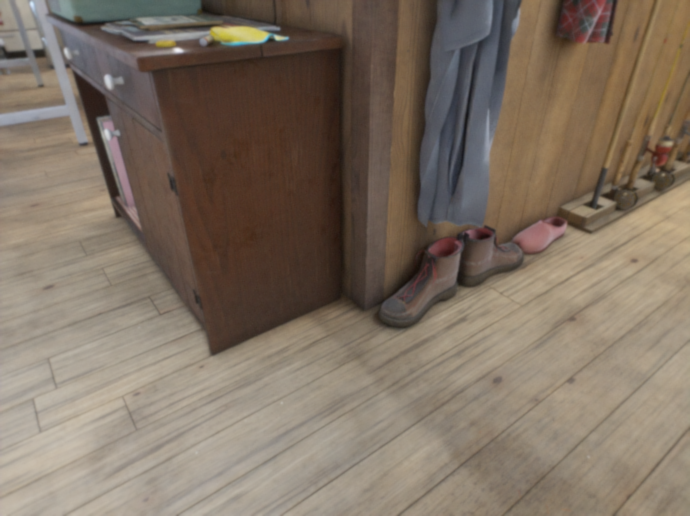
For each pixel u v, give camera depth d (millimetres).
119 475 943
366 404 1090
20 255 1656
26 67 4655
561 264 1586
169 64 838
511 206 1614
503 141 1420
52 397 1113
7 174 2293
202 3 1601
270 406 1087
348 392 1121
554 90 1464
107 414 1070
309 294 1342
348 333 1298
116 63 1041
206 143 964
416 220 1335
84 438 1017
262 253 1175
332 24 1072
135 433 1027
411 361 1206
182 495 907
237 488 918
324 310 1384
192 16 1166
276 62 978
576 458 969
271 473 944
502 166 1475
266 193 1105
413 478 933
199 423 1048
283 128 1056
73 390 1131
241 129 997
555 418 1053
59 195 2082
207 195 1016
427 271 1347
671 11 1689
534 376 1160
